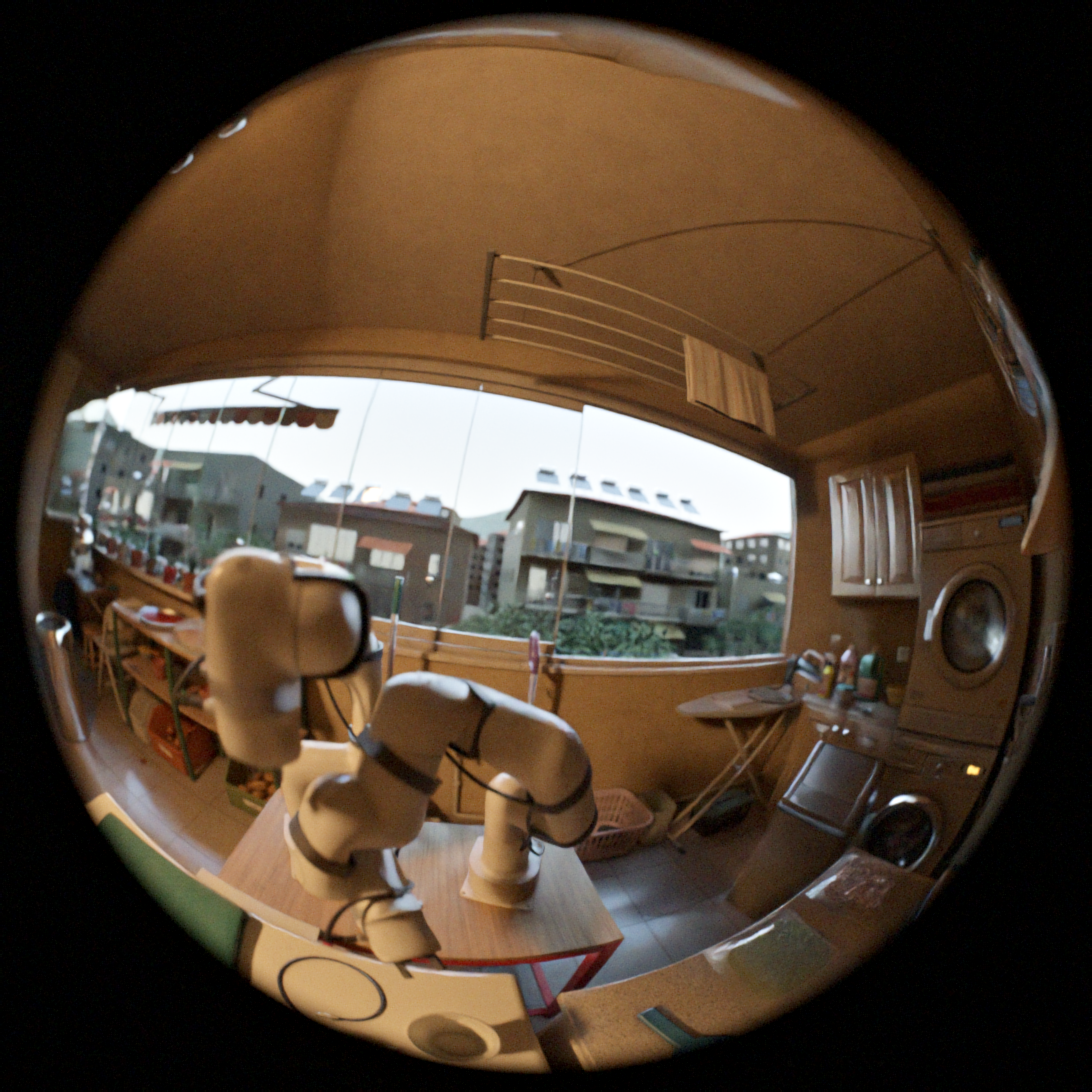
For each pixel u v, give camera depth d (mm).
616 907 740
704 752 1603
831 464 1659
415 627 1398
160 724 685
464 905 300
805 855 494
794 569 1931
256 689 139
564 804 259
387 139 347
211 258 510
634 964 396
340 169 412
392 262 965
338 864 146
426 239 862
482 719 289
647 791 1410
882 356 811
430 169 525
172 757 599
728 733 1649
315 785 187
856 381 1079
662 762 1539
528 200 694
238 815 644
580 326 1379
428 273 1059
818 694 1244
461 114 306
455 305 1282
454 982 108
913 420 948
